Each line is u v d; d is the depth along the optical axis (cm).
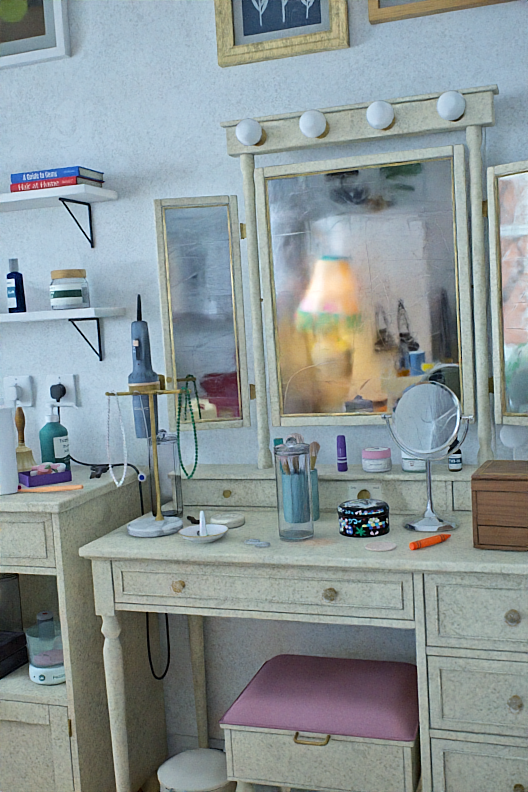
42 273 221.8
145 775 210.5
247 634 213.9
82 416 222.5
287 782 165.5
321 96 193.9
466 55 183.0
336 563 153.7
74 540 183.2
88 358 220.1
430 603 151.0
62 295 206.0
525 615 145.9
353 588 155.3
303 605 158.7
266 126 188.6
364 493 183.2
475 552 152.0
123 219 212.8
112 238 214.3
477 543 152.9
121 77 209.0
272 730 164.5
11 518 181.8
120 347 216.8
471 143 176.2
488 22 180.9
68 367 222.3
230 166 202.5
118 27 207.8
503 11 179.8
